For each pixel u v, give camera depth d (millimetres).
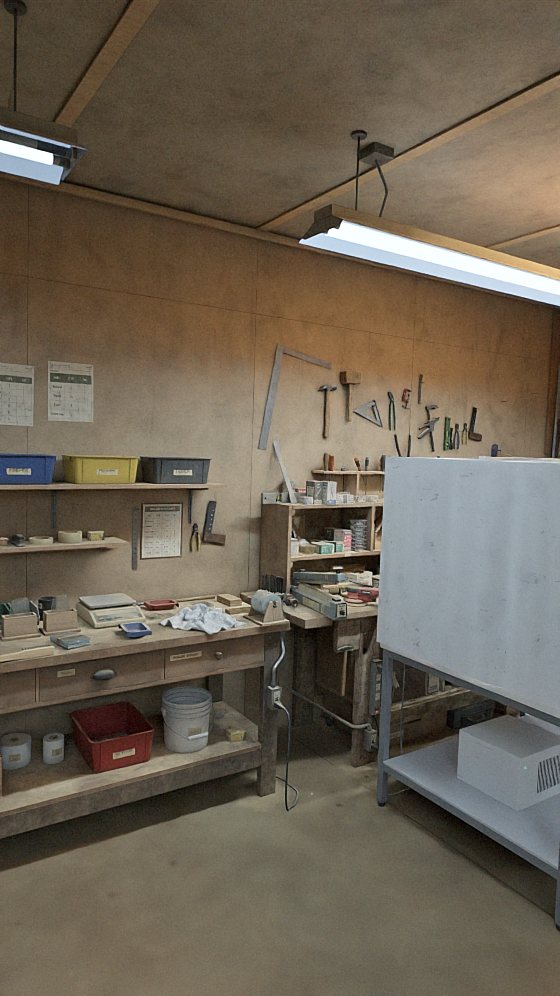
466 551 2626
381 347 4166
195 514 3539
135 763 2896
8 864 2602
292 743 3748
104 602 3056
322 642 3946
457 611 2669
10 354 2968
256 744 3135
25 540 3066
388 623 3013
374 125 2417
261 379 3700
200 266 3444
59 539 3037
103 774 2806
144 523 3378
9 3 1787
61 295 3070
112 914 2345
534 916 2403
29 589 3093
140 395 3318
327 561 4046
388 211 3280
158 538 3427
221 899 2440
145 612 3227
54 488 2865
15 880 2509
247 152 2672
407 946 2238
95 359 3180
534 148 2558
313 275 3839
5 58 2066
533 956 2211
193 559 3553
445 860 2717
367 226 2355
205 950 2191
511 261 2930
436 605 2771
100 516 3253
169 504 3447
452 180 2882
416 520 2858
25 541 3049
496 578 2513
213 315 3506
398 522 2955
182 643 2831
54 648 2624
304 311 3824
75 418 3148
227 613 3254
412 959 2181
